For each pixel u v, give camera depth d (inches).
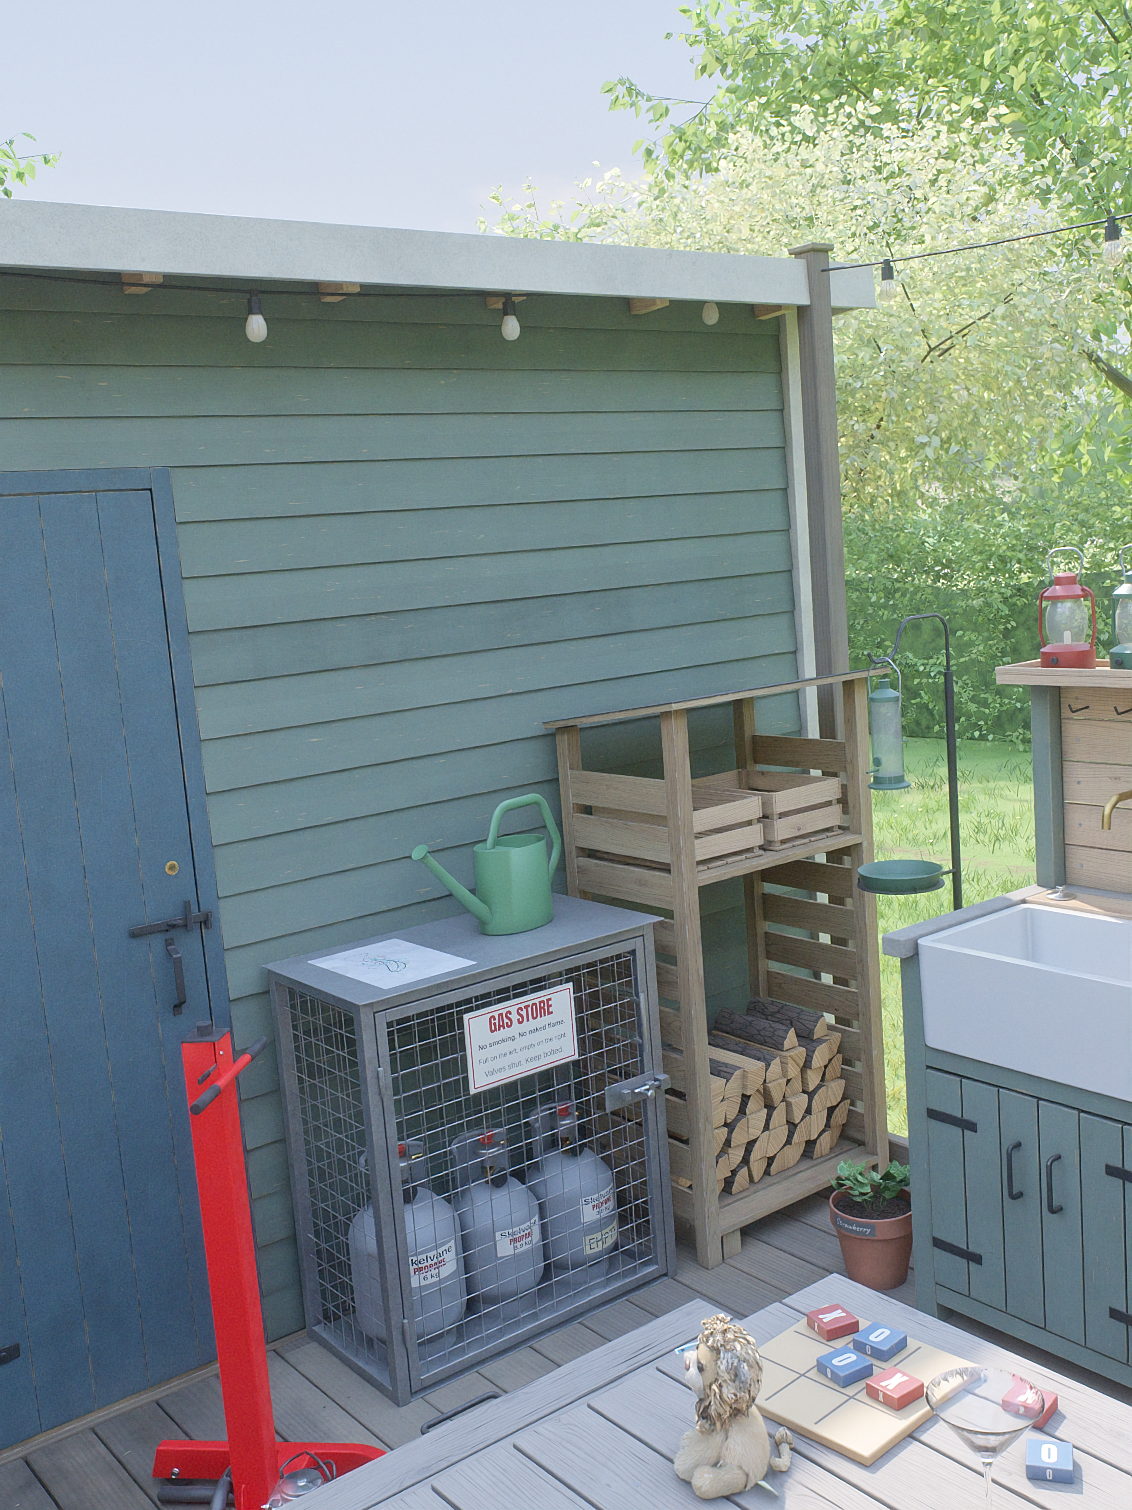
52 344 118.77
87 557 121.50
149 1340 129.26
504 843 141.32
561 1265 142.15
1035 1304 121.51
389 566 139.25
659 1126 140.46
